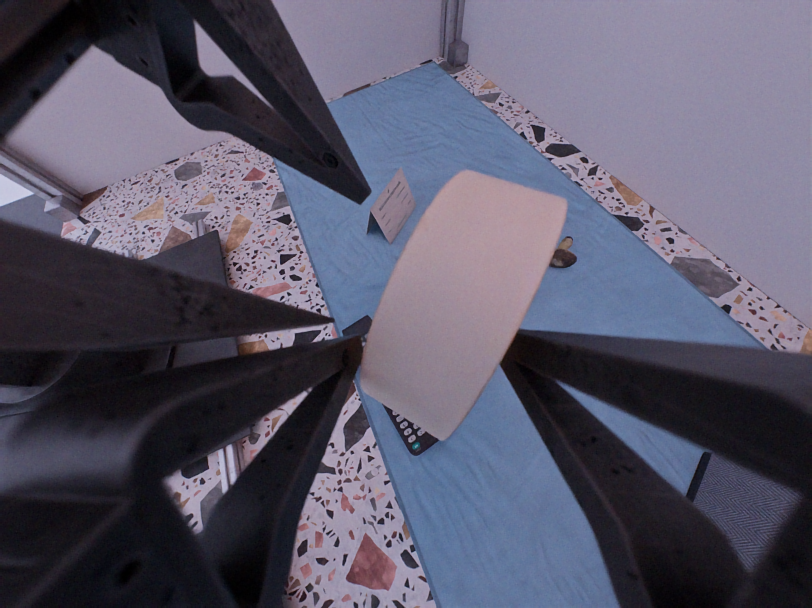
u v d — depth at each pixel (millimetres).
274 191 541
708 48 297
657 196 404
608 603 242
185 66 86
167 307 51
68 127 517
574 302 365
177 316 52
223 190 562
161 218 548
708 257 370
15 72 62
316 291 426
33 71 64
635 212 415
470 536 274
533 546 265
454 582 261
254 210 524
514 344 79
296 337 396
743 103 291
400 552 276
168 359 368
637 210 416
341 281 427
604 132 434
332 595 269
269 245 480
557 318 359
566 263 370
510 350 82
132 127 555
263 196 538
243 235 499
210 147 637
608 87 402
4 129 62
